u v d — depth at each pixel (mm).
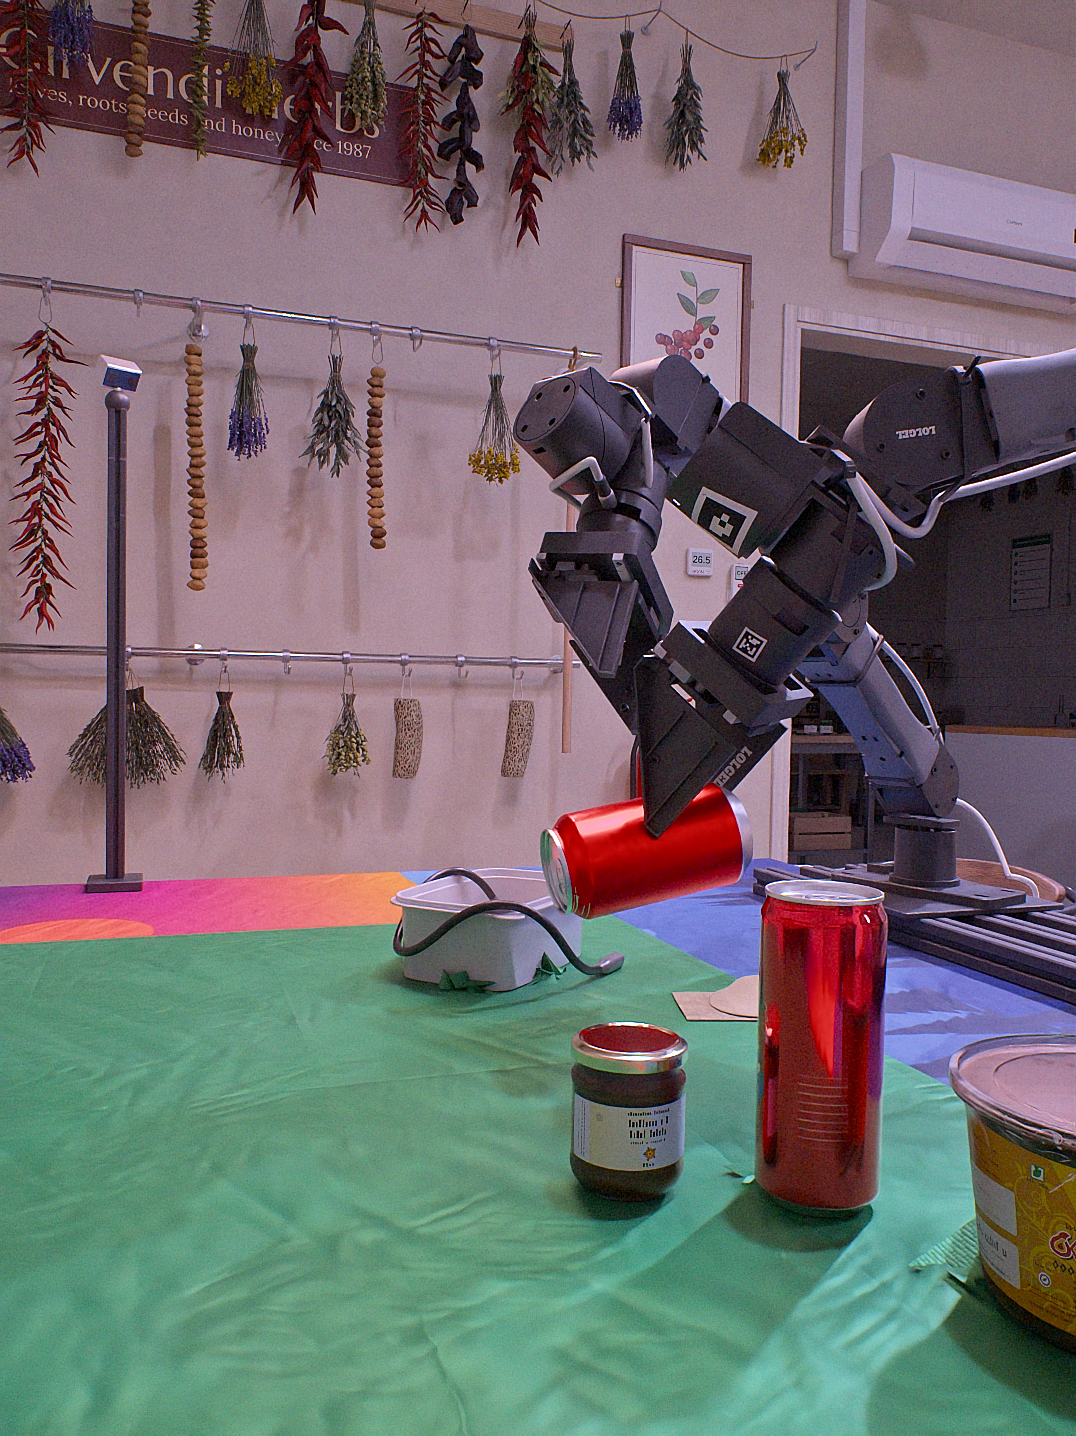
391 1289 438
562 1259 464
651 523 797
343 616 2912
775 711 649
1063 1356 401
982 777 5855
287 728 2873
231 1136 584
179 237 2736
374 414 2667
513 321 3043
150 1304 424
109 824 1278
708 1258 467
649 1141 510
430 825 3016
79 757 2702
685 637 639
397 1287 440
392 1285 441
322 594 2891
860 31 3323
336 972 924
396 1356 394
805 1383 383
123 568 1272
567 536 764
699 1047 745
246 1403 367
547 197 3064
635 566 751
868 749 1090
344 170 2864
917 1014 835
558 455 767
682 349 3216
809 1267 461
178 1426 355
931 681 10194
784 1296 438
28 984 870
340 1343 401
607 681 802
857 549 623
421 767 3001
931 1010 846
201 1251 465
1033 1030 799
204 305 2562
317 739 2901
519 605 3081
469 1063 705
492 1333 409
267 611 2844
